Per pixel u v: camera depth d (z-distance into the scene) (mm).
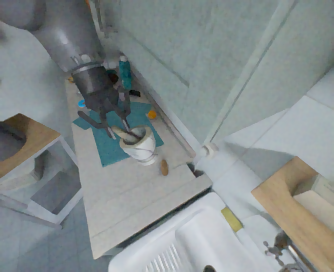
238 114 206
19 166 701
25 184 1410
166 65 263
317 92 317
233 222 649
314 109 330
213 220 732
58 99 1523
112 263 511
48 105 1514
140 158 387
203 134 216
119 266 509
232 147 578
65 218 1293
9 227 1199
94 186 667
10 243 1134
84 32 253
